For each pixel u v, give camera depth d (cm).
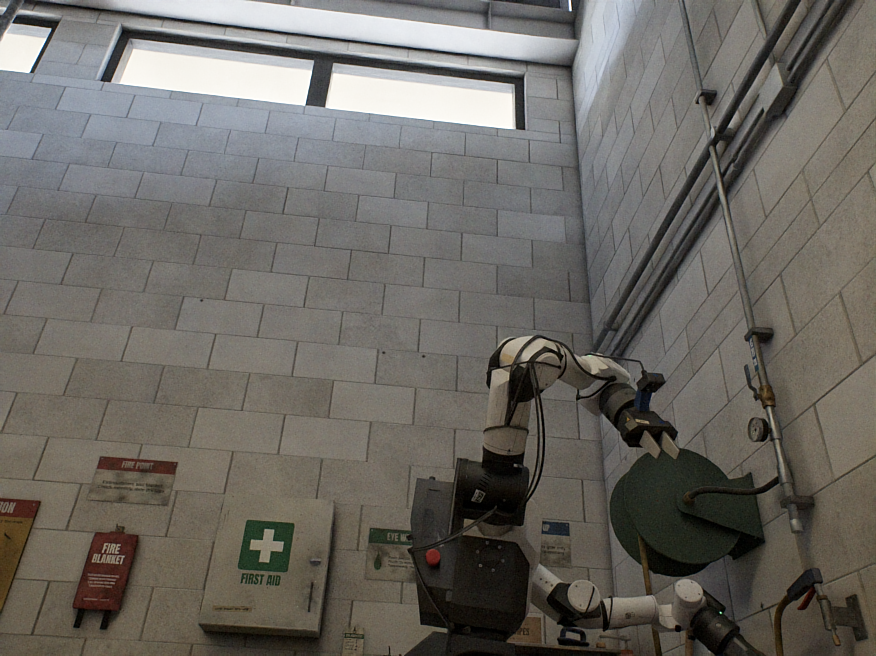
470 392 366.0
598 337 358.2
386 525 325.9
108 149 425.4
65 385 345.5
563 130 474.5
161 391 348.7
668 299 289.0
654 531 203.3
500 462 155.7
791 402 196.0
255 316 376.1
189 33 489.0
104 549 303.7
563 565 324.4
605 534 334.4
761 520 205.6
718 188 240.2
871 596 158.9
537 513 167.0
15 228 389.5
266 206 415.2
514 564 159.6
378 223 417.4
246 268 391.4
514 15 510.8
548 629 309.9
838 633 168.7
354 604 307.0
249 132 444.3
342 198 424.4
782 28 211.7
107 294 374.0
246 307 378.4
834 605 170.9
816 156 195.5
